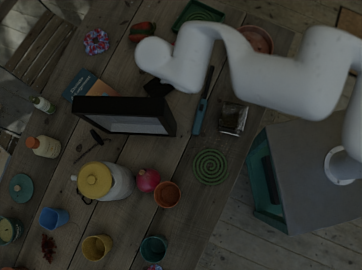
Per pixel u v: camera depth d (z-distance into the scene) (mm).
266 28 1021
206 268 1610
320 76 395
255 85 459
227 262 1606
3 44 1978
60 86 1053
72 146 1010
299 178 925
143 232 941
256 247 1606
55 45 1414
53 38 1422
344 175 829
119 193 824
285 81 423
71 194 982
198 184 952
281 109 453
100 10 1093
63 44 1410
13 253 964
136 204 958
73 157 1003
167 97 1009
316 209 904
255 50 1004
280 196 945
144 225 945
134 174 975
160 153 979
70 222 966
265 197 1504
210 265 1611
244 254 1605
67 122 1026
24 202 984
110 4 1093
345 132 437
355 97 435
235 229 1633
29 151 1022
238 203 1656
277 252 1590
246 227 1629
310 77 400
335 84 397
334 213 896
